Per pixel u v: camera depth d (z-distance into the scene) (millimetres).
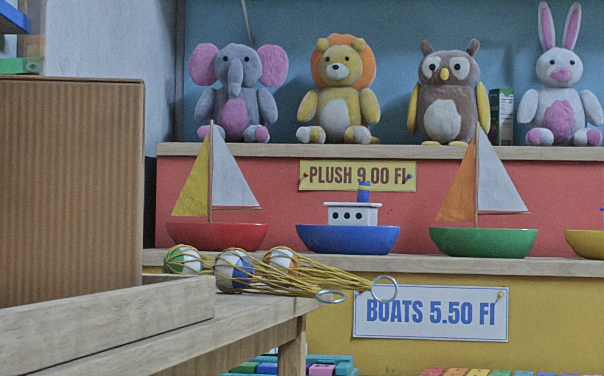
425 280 2442
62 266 1221
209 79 2874
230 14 3001
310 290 1718
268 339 1785
